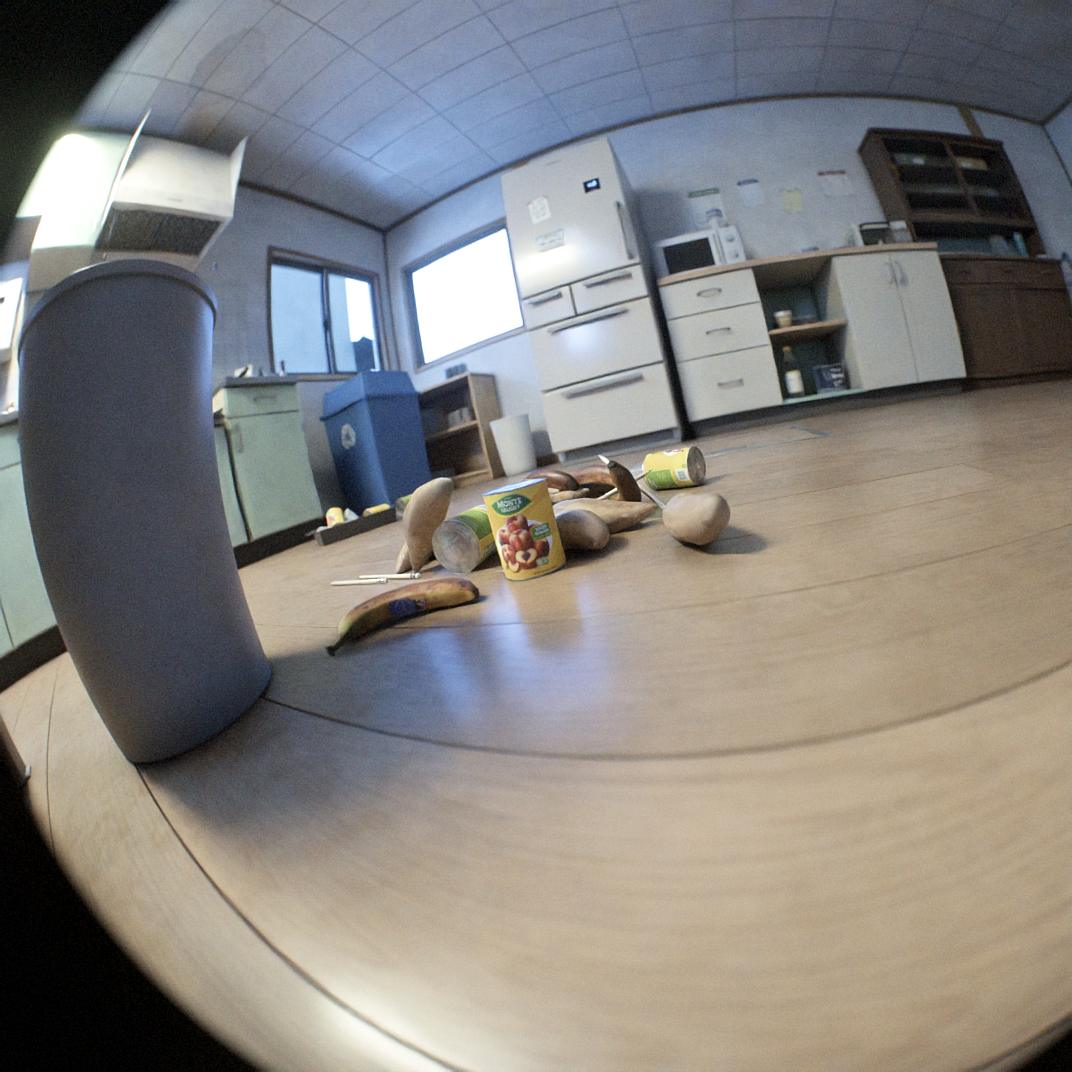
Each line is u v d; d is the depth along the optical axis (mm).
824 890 83
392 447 2293
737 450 1292
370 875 101
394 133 1795
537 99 1949
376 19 788
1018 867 55
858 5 1008
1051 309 1760
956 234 2108
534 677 255
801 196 2356
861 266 1897
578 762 171
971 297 1901
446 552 546
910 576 263
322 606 508
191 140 728
